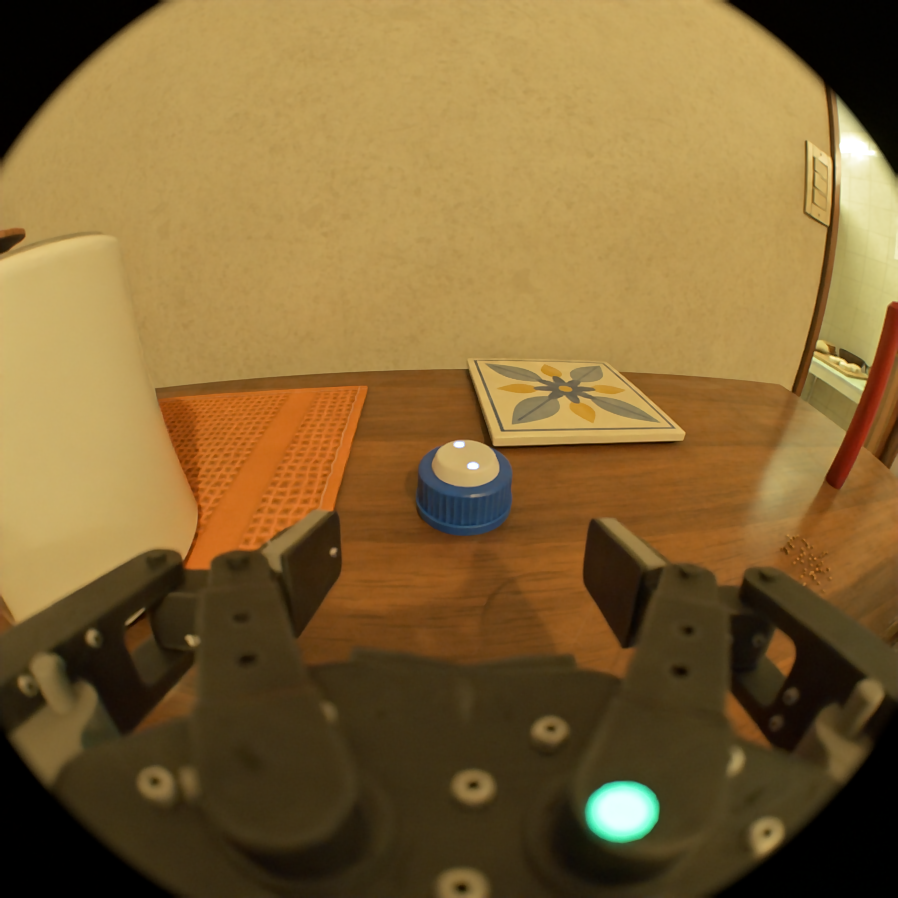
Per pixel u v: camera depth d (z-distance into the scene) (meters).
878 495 0.192
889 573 0.123
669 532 0.187
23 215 0.221
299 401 0.319
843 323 1.171
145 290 0.329
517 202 0.322
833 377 1.006
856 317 1.070
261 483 0.219
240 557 0.065
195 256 0.320
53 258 0.067
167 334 0.362
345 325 0.382
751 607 0.053
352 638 0.139
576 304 0.382
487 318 0.388
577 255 0.353
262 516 0.193
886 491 0.195
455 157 0.295
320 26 0.198
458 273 0.360
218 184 0.282
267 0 0.163
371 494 0.218
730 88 0.218
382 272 0.355
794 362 0.426
